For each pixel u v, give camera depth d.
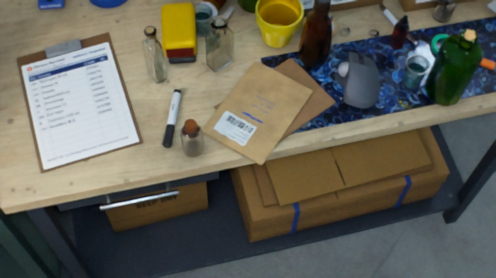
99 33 1.471
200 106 1.380
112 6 1.505
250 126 1.349
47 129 1.341
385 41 1.473
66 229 2.189
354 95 1.366
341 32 1.486
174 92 1.378
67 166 1.304
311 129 1.356
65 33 1.470
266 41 1.449
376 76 1.392
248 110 1.368
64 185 1.283
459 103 1.398
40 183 1.284
